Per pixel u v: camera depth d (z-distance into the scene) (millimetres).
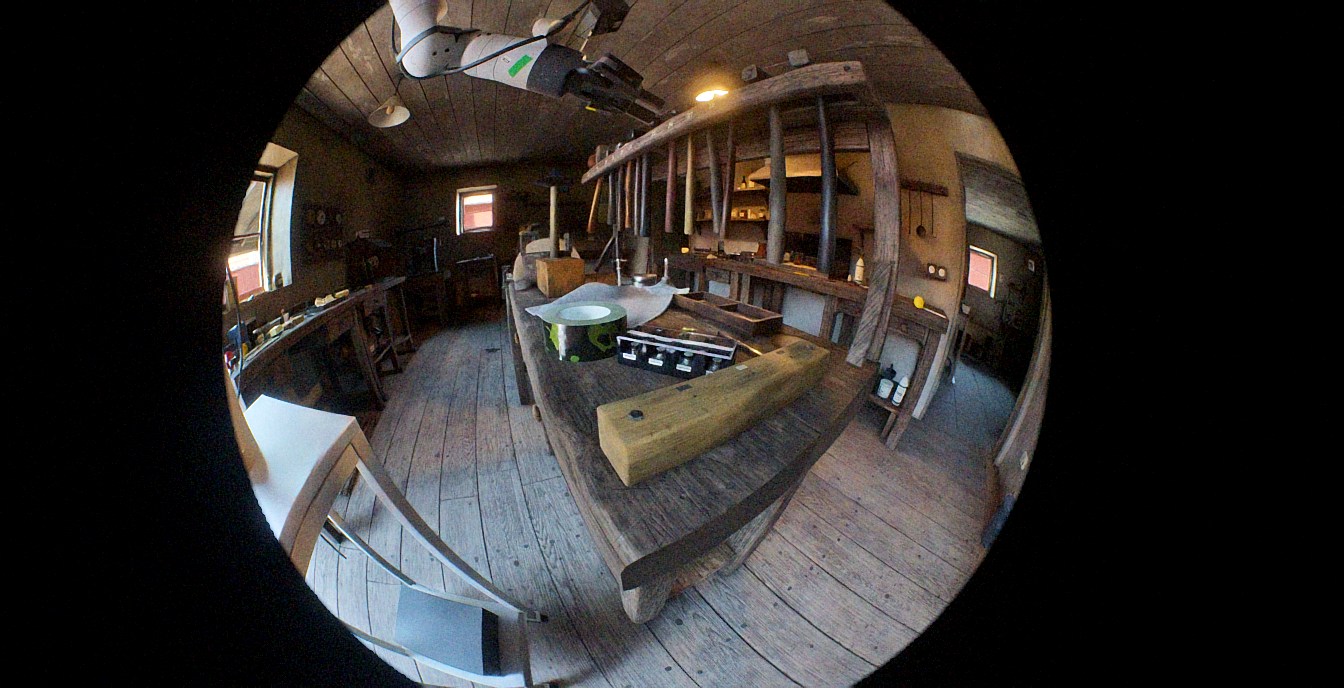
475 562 587
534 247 1529
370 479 151
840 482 908
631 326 457
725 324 487
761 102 280
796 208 1955
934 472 666
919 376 848
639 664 306
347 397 1093
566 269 697
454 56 141
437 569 489
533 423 1452
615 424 166
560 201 4183
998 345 1193
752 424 214
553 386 286
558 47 168
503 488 974
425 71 126
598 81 208
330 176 812
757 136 431
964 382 1337
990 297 1451
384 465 866
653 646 374
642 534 126
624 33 868
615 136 2841
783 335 415
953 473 559
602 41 946
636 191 731
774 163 330
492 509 850
